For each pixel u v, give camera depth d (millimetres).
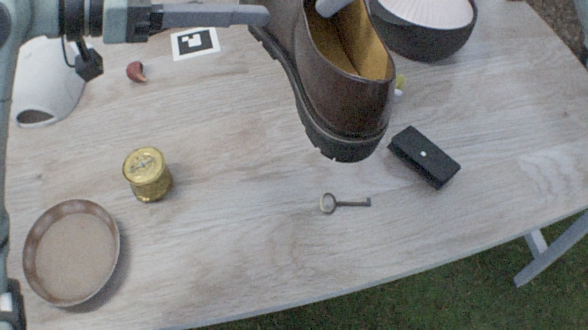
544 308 1193
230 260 575
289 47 418
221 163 668
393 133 703
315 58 344
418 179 650
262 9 364
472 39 861
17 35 240
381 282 577
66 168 663
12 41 232
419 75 786
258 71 789
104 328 510
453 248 581
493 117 727
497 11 939
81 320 514
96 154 680
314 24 471
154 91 763
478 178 650
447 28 716
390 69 347
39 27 281
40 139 701
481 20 909
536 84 785
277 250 584
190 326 537
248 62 804
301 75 377
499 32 885
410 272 577
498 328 1169
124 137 700
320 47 446
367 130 347
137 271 562
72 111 740
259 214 616
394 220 609
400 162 669
